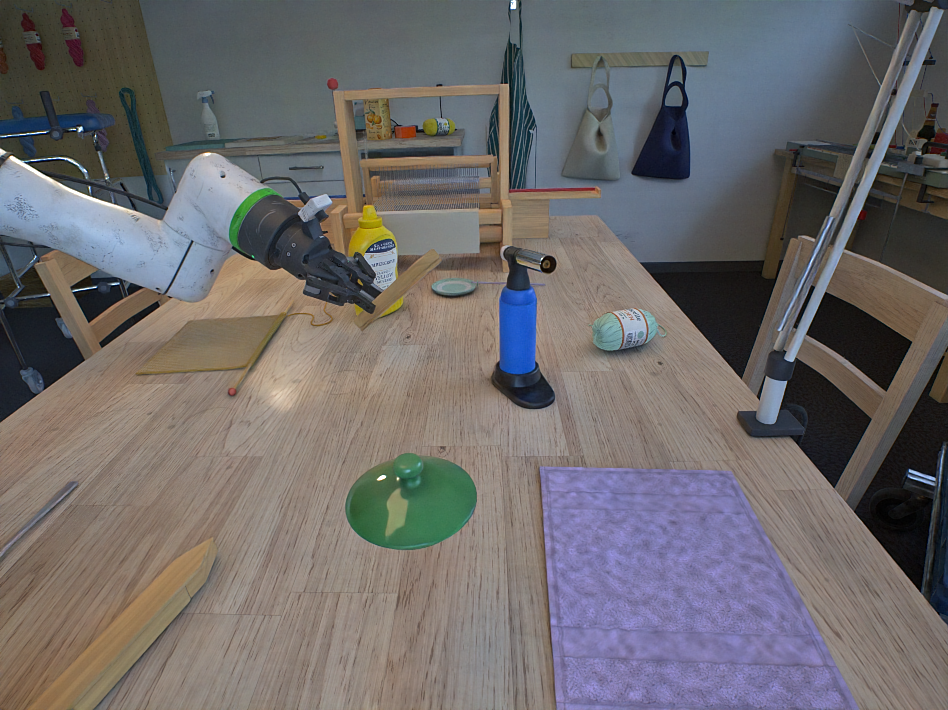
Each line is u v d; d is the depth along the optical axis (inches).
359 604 16.38
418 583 17.03
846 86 112.14
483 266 46.50
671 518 18.94
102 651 14.09
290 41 111.27
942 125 97.13
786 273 40.72
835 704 12.85
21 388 90.04
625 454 22.58
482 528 19.09
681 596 16.01
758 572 16.65
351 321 36.53
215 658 14.82
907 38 16.87
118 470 22.63
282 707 13.56
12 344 82.52
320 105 117.12
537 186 124.24
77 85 114.65
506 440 23.78
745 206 124.95
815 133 116.87
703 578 16.56
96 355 33.11
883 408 31.25
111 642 14.34
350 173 47.15
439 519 12.46
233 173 29.65
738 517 18.82
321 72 114.00
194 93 116.32
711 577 16.58
